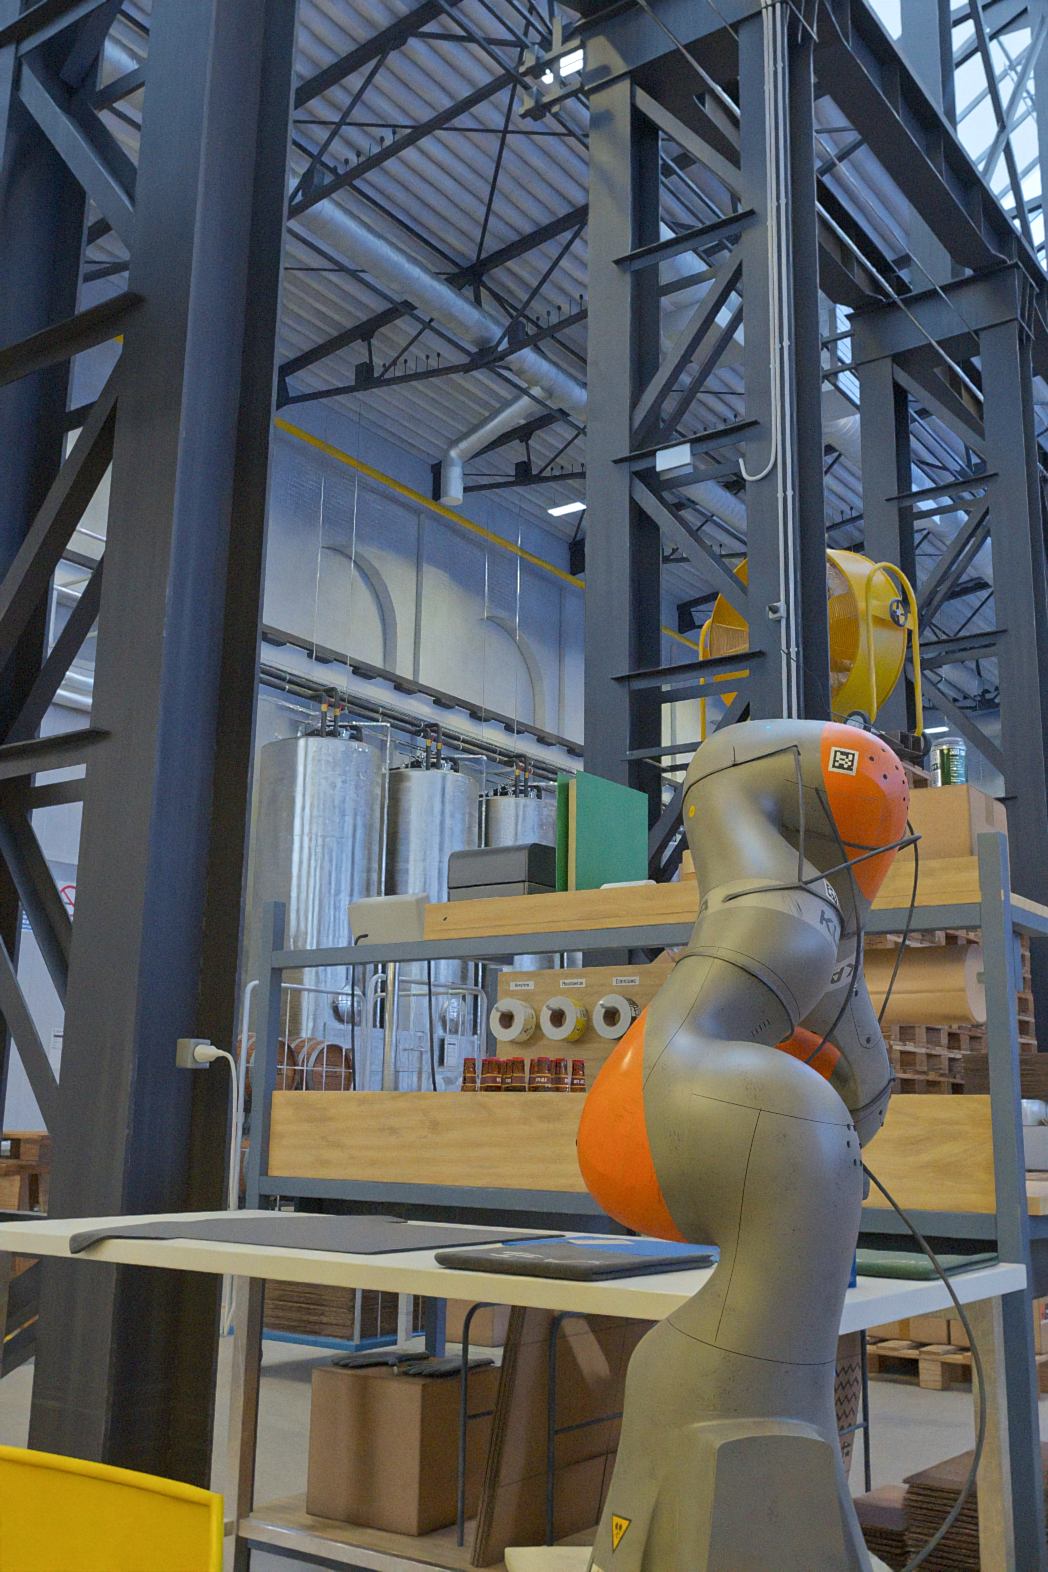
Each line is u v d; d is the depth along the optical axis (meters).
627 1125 1.234
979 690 34.158
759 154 7.715
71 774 11.562
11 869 4.375
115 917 3.686
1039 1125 7.543
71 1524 0.886
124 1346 3.593
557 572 26.510
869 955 2.751
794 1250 1.165
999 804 2.748
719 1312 1.170
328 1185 3.233
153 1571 0.830
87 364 19.106
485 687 25.848
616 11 8.450
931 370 12.203
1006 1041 2.441
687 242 7.895
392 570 23.720
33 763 4.029
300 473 22.199
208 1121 3.808
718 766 1.502
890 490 11.155
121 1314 3.596
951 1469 2.662
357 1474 3.162
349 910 3.571
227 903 3.924
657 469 7.693
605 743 7.566
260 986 3.471
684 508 26.848
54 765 3.972
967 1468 2.672
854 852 1.489
